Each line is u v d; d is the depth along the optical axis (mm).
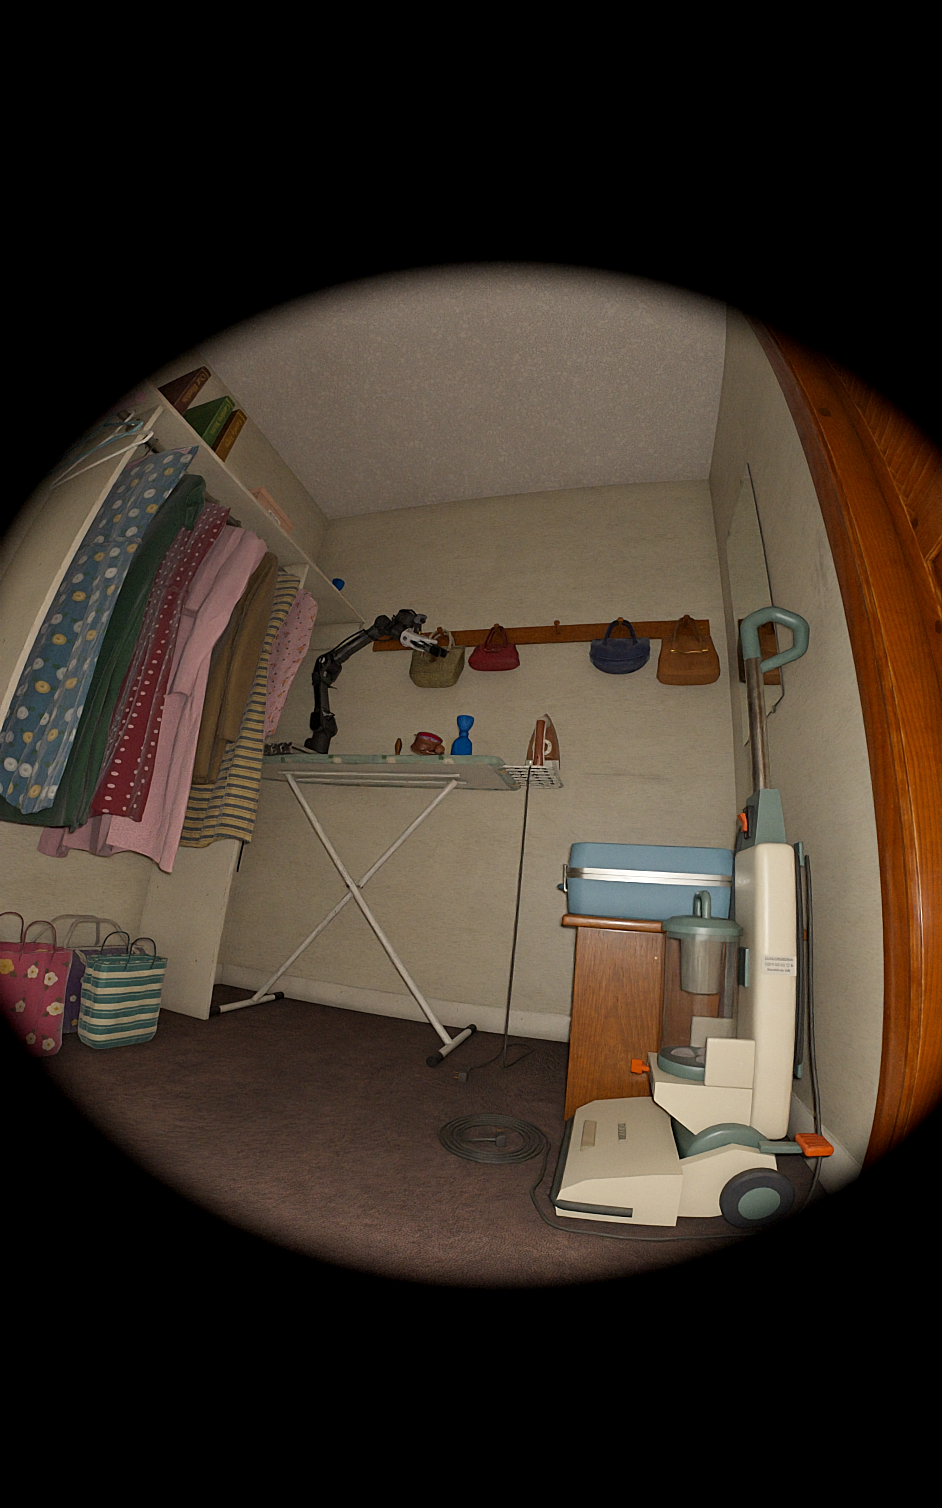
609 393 1645
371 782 1770
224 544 1229
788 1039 645
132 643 937
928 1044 489
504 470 2061
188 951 1379
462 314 1372
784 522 1052
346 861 1834
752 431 1239
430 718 1936
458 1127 850
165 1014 1293
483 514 2197
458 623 2041
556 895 1628
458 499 2253
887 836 607
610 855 1053
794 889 707
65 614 921
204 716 1164
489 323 1404
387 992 1648
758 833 769
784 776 1102
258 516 1498
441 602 2094
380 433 1892
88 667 831
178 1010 1330
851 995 698
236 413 1358
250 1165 625
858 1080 628
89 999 963
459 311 1360
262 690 1346
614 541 1995
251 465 1849
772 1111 619
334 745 1999
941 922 527
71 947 1099
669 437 1809
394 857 1796
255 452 1860
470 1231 536
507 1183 667
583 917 995
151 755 970
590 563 1987
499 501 2201
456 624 2042
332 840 1873
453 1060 1232
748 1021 700
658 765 1681
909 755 591
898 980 549
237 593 1162
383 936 1436
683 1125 684
